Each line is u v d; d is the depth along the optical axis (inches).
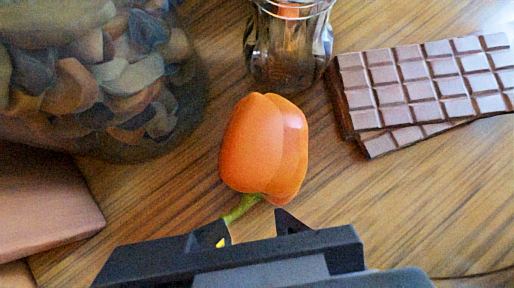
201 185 9.09
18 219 6.43
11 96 4.42
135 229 8.80
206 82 10.17
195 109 9.88
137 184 9.22
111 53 5.32
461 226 8.27
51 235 6.85
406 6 10.60
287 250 2.86
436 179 8.70
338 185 8.83
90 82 4.67
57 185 8.11
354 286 2.32
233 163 6.37
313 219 8.58
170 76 9.30
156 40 5.81
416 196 8.59
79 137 8.56
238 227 8.64
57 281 8.50
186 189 9.08
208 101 9.94
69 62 4.48
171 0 11.31
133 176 9.31
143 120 7.42
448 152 8.92
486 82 8.35
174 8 11.23
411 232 8.30
